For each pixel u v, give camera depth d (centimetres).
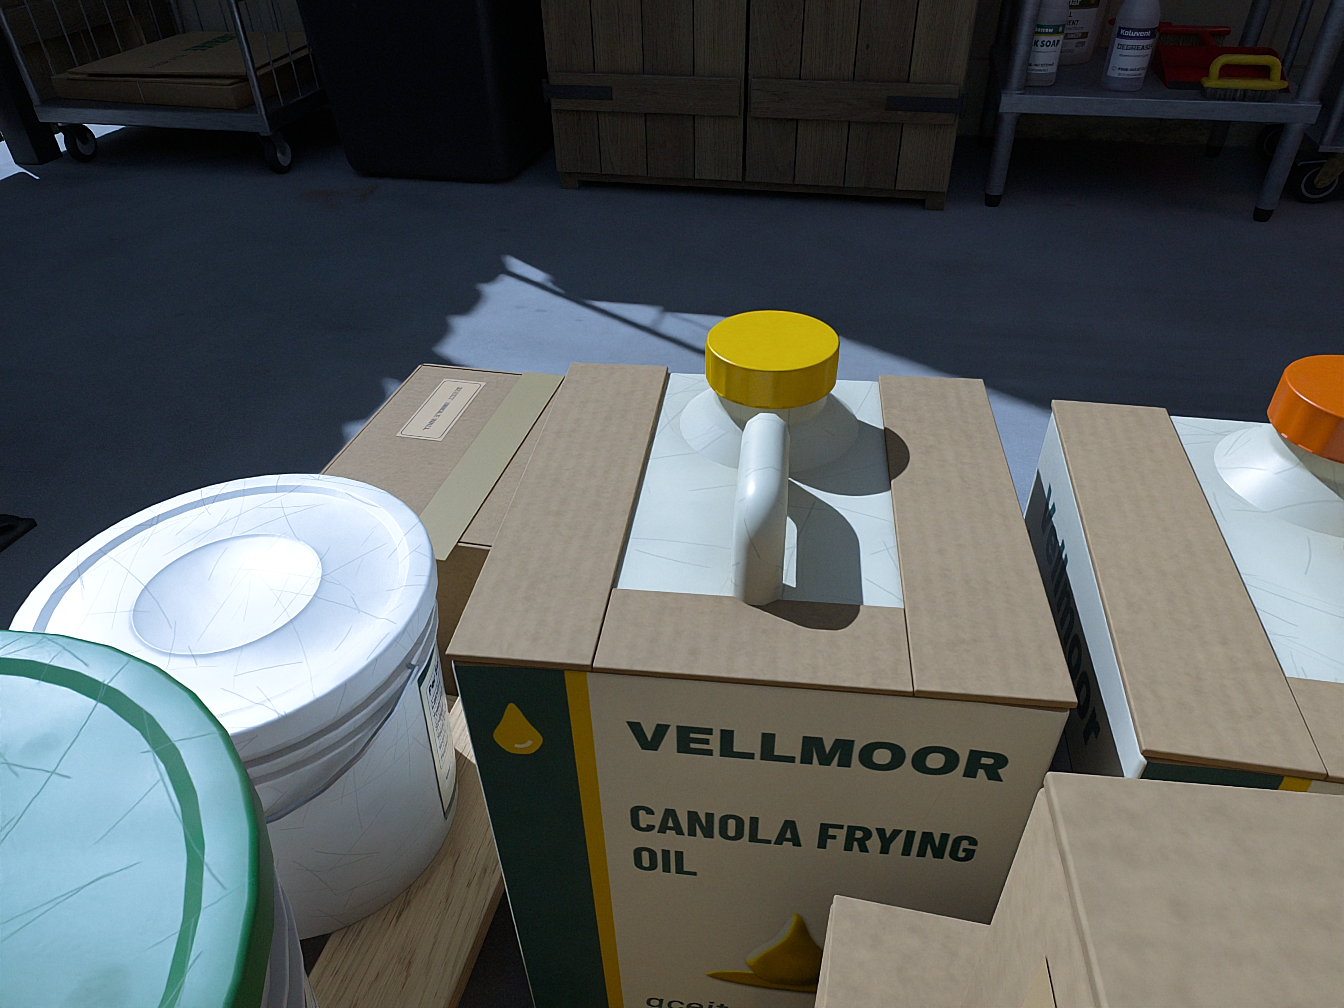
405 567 58.6
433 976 61.4
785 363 45.1
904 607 38.3
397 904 65.5
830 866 42.1
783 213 215.2
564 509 43.9
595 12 203.7
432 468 88.5
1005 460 46.4
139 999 24.9
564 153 224.4
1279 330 163.4
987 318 169.5
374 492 65.0
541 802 41.9
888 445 47.7
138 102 243.1
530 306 177.6
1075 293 177.3
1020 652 35.9
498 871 67.3
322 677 51.1
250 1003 25.5
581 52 209.4
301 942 78.2
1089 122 252.5
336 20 214.6
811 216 213.2
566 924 48.4
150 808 29.7
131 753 31.5
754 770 38.6
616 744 38.7
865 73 198.8
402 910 65.1
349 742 53.6
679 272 189.1
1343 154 204.1
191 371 159.4
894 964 29.6
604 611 38.3
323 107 299.6
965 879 41.5
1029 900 17.6
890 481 45.3
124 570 59.2
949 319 169.5
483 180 236.7
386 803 59.8
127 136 279.0
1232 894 15.1
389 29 213.3
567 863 44.8
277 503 64.6
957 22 189.3
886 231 204.8
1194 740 32.4
